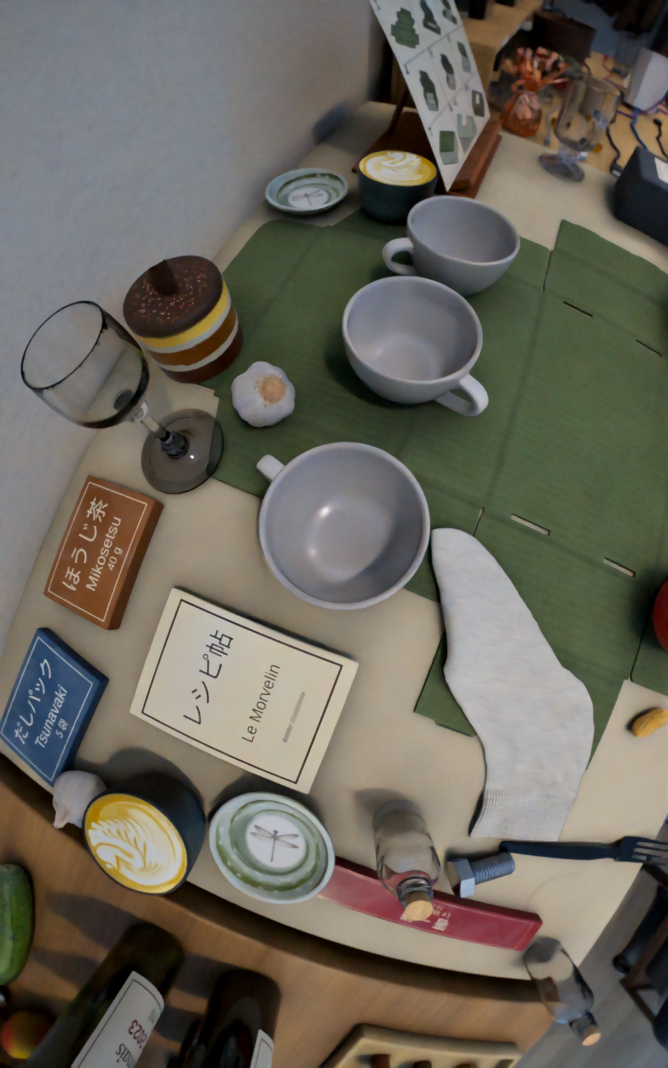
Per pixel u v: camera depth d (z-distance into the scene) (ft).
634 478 0.936
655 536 0.903
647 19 2.153
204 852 0.803
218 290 0.815
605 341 1.024
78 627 0.924
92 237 0.704
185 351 0.884
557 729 0.818
